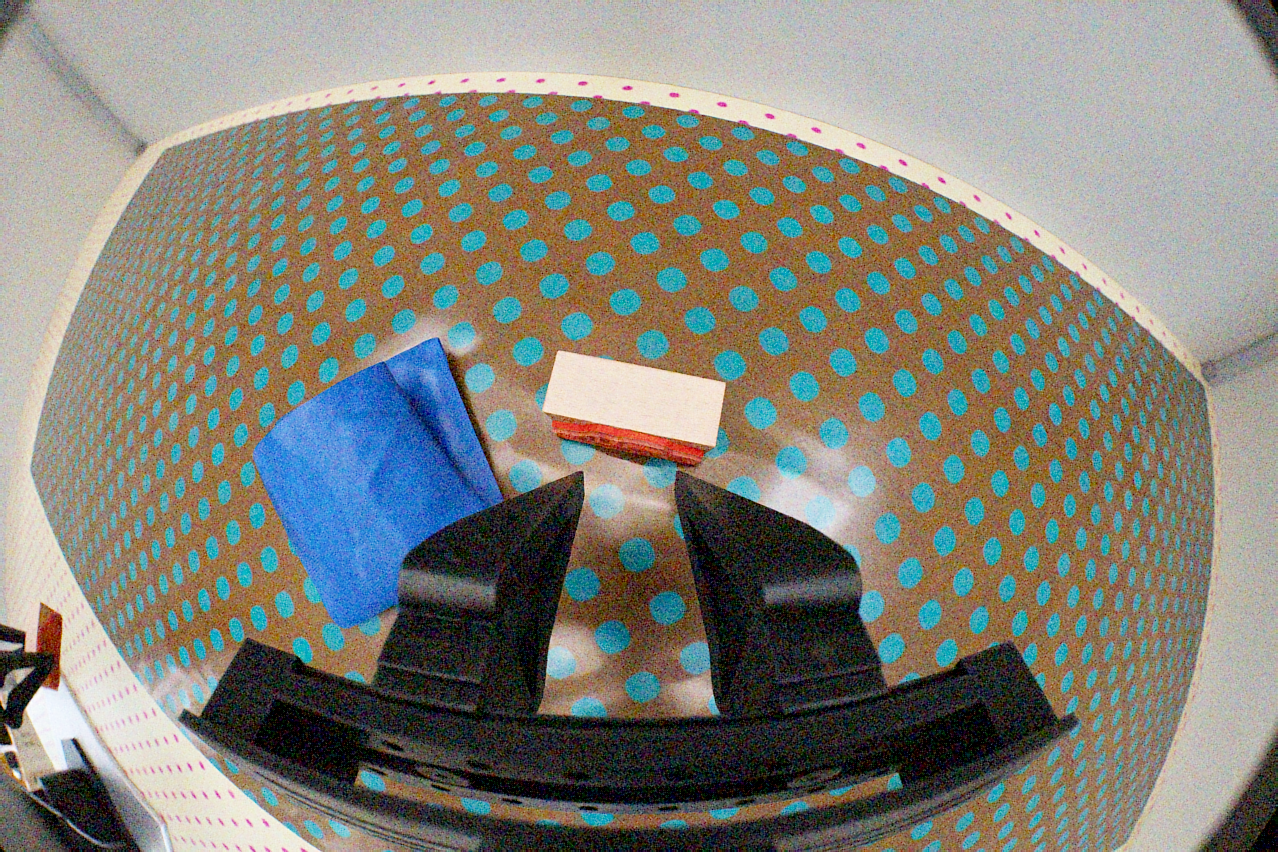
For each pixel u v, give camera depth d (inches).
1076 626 5.62
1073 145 5.67
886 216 8.40
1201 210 3.52
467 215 8.55
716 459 7.03
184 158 11.24
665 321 7.71
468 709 2.07
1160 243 5.64
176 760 4.81
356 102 10.38
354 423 5.37
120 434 7.46
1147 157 4.10
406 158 9.25
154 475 7.10
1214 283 4.54
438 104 9.88
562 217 8.42
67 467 7.18
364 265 8.32
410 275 8.18
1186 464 6.27
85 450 7.35
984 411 7.10
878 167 8.86
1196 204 3.57
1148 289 7.27
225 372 7.78
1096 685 5.02
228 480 7.06
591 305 7.83
